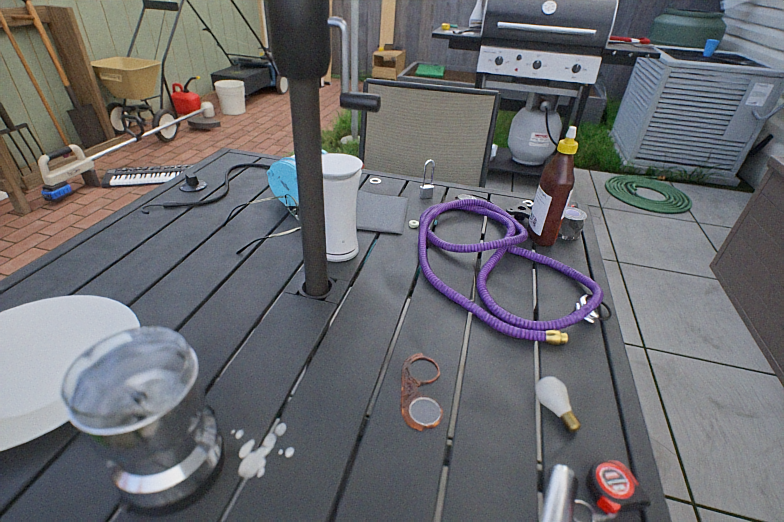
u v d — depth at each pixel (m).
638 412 0.544
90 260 0.751
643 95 3.020
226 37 3.981
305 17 0.459
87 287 0.692
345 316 0.665
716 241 2.318
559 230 0.885
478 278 0.740
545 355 0.618
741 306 1.819
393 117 1.416
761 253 1.755
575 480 0.462
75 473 0.450
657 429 1.342
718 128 2.797
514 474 0.471
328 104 4.099
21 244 1.991
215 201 0.949
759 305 1.707
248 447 0.481
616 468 0.460
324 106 4.039
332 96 4.342
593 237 0.897
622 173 3.046
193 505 0.429
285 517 0.424
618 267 2.071
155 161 2.828
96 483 0.442
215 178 1.044
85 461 0.460
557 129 2.580
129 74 2.756
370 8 4.523
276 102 4.075
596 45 2.176
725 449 1.296
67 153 2.303
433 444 0.496
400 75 4.036
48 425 0.471
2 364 0.552
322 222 0.637
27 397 0.515
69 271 0.724
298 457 0.475
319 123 0.554
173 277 0.724
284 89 4.307
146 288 0.699
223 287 0.708
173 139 3.141
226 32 4.241
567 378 0.585
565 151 0.765
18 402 0.508
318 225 0.633
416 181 1.084
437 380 0.572
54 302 0.631
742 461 1.267
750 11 3.366
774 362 1.567
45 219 2.178
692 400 1.440
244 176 1.061
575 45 2.210
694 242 2.298
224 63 4.301
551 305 0.711
